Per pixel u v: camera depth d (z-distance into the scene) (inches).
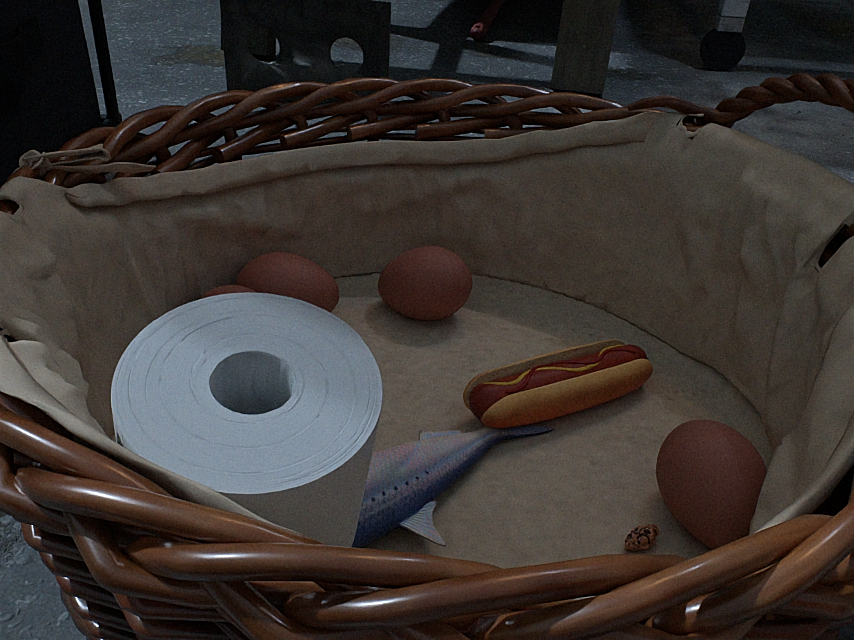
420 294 24.29
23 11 30.53
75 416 12.14
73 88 34.68
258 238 24.89
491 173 25.96
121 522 10.36
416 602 9.37
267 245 25.29
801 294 19.77
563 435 21.30
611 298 26.18
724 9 53.09
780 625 11.38
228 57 45.41
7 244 16.17
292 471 12.64
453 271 24.31
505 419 20.33
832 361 16.86
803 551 10.25
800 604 10.53
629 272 25.33
